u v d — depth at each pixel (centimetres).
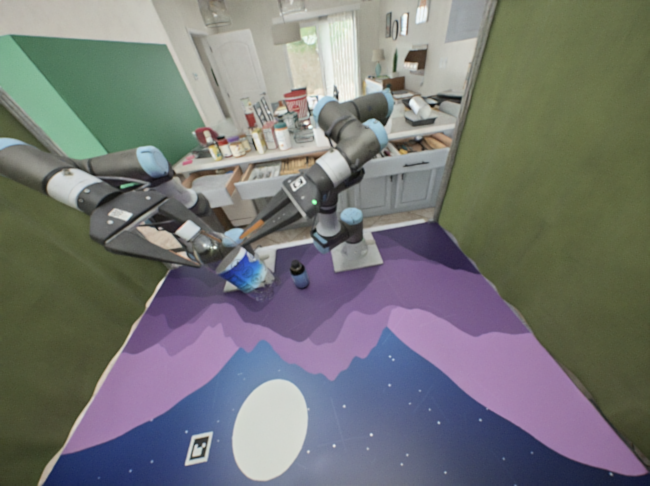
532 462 44.8
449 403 53.6
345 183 61.6
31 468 52.0
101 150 142.0
